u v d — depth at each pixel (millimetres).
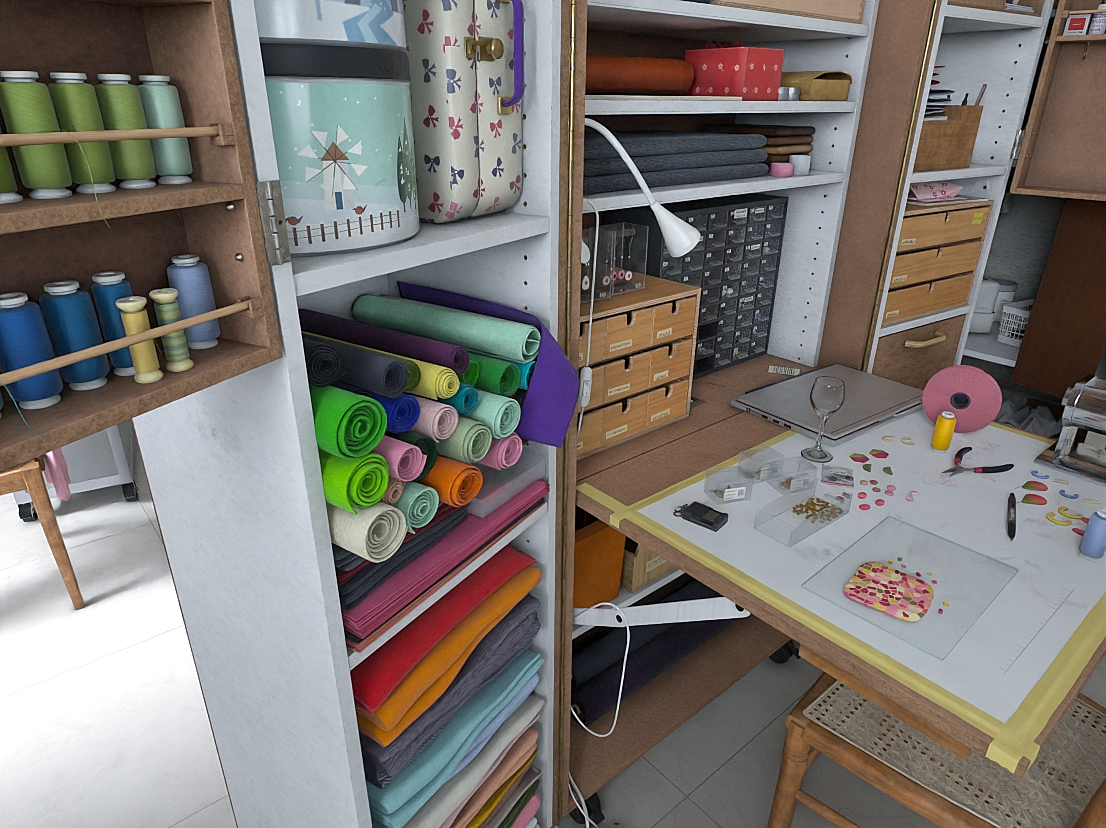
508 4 735
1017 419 2253
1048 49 1464
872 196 1385
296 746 803
